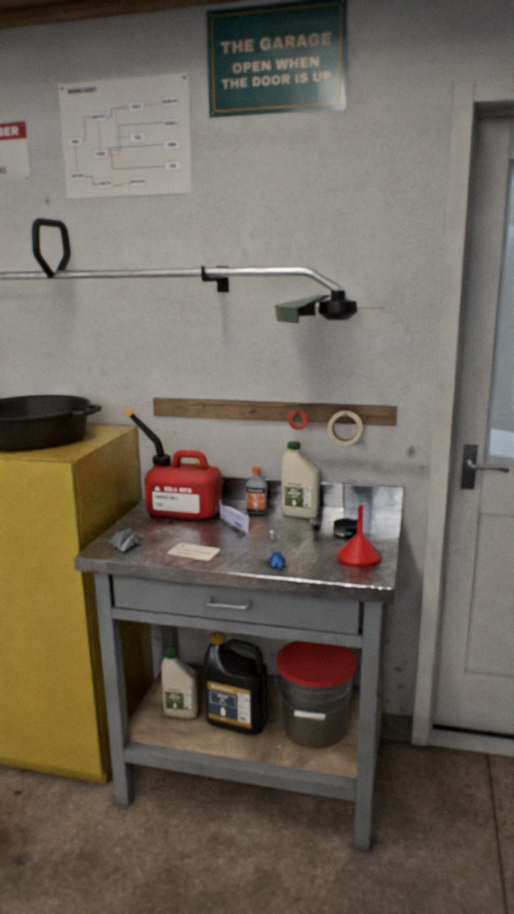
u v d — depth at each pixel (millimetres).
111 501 2101
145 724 2139
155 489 2056
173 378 2191
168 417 2234
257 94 1885
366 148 1860
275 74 1859
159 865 1878
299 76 1846
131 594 1857
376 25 1768
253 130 1917
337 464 2139
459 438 2130
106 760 2167
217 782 2187
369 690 1761
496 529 2198
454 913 1722
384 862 1879
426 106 1794
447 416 2002
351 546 1750
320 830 1992
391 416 2039
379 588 1618
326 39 1804
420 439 2053
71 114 2026
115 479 2120
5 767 2260
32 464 1874
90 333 2217
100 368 2244
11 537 1962
